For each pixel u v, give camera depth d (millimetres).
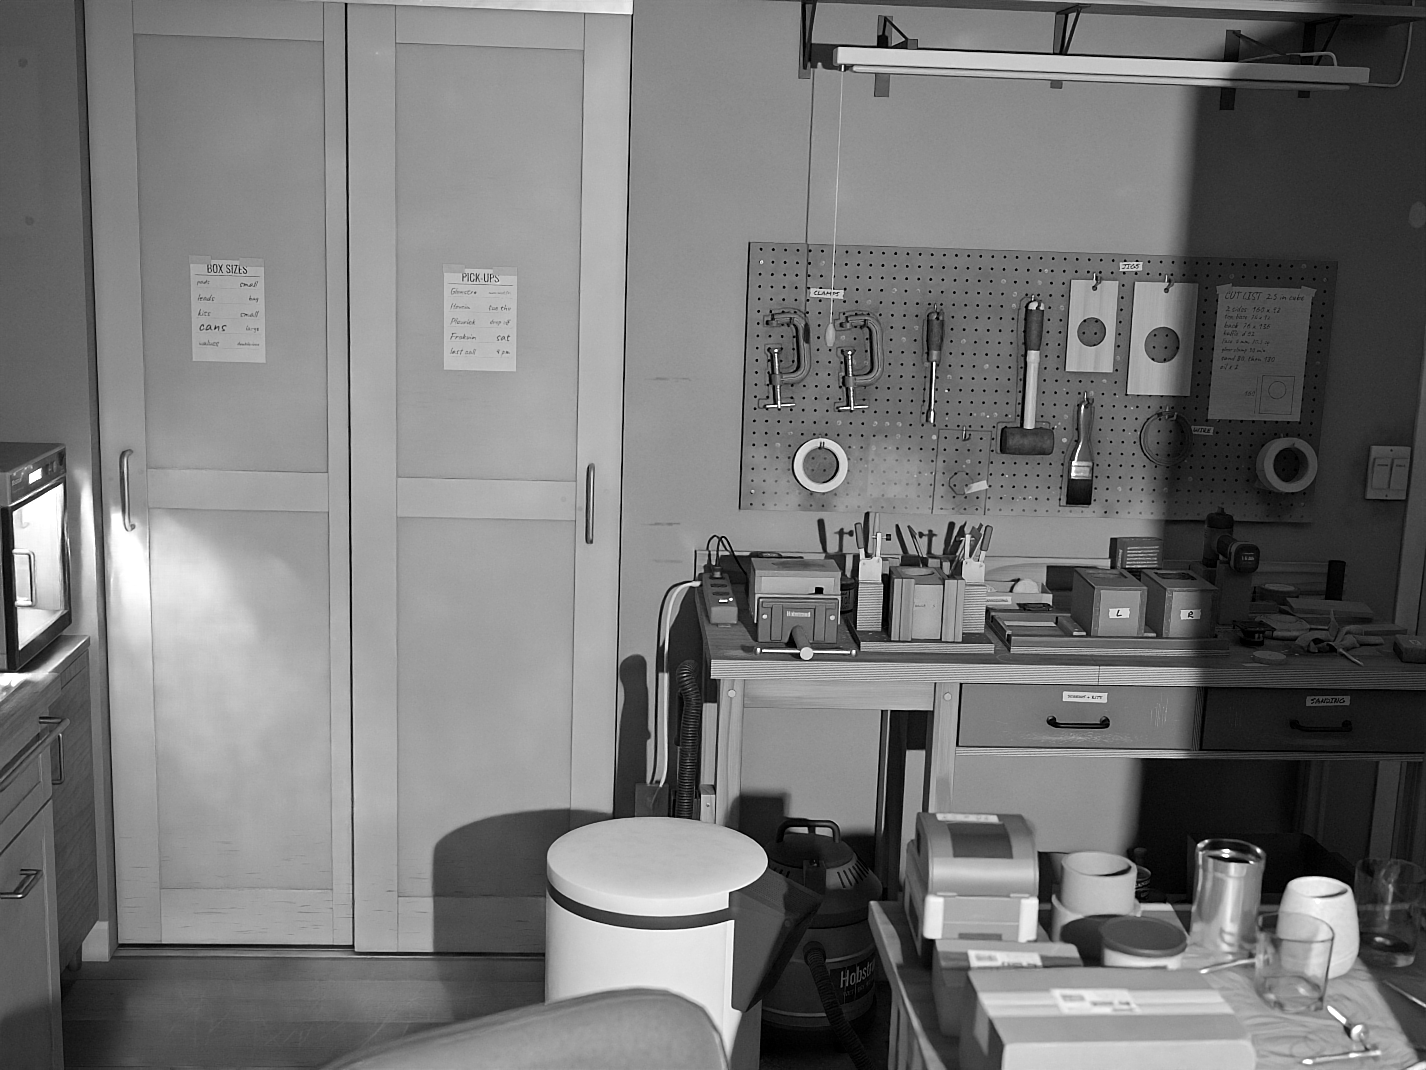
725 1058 1619
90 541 3759
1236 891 2094
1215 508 3867
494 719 3918
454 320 3738
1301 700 3344
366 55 3613
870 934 3594
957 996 1872
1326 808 4053
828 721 3939
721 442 3798
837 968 3543
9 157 3593
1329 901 2019
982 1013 1724
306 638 3893
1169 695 3326
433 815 3954
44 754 2992
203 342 3751
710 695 3814
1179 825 4039
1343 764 4034
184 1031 3635
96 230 3685
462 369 3759
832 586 3352
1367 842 4075
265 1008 3745
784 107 3666
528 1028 1509
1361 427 3877
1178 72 3328
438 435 3785
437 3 3591
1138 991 1760
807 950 3489
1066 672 3276
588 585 3863
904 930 2142
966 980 1793
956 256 3723
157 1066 3493
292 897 4004
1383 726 3365
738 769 3313
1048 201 3737
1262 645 3454
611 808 3969
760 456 3783
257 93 3657
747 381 3749
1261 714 3345
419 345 3744
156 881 3977
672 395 3772
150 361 3753
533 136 3672
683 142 3668
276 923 4014
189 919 4000
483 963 3992
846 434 3785
